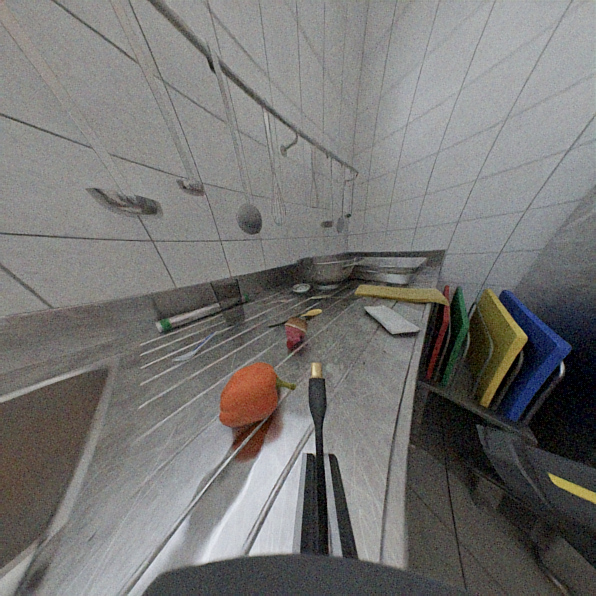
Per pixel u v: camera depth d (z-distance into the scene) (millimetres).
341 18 919
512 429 554
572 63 758
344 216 1220
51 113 398
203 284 602
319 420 103
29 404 356
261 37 652
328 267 657
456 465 825
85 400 393
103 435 245
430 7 917
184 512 170
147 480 194
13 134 380
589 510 186
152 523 172
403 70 993
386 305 554
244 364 327
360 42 1057
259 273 782
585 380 502
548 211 828
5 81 377
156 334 480
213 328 484
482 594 625
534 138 809
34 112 390
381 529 153
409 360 312
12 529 398
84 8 422
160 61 485
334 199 1180
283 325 470
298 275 1014
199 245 585
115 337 480
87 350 442
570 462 203
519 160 834
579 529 192
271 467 185
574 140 773
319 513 89
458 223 982
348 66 1017
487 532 702
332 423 217
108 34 438
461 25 871
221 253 645
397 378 275
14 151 381
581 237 677
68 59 409
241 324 495
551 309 656
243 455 196
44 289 415
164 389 295
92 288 449
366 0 1031
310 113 863
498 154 858
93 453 229
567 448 519
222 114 582
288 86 750
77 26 416
